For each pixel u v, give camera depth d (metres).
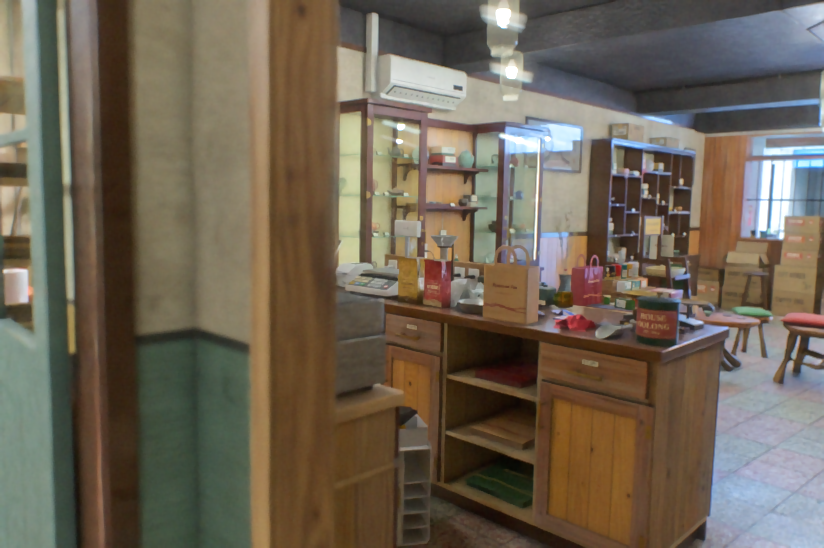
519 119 6.263
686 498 2.567
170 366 1.235
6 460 1.607
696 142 9.335
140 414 1.201
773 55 5.871
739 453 3.746
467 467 3.133
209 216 1.205
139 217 1.171
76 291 1.200
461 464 3.098
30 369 1.316
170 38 1.184
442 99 5.221
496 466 3.139
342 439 1.578
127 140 1.133
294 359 1.107
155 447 1.227
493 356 3.208
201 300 1.244
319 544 1.181
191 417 1.275
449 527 2.828
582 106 7.057
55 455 1.229
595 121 7.279
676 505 2.498
